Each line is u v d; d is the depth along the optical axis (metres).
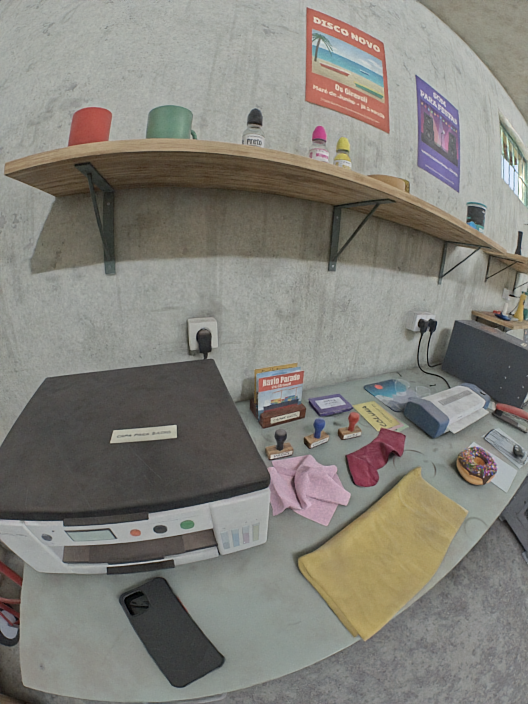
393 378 0.888
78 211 0.374
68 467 0.222
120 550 0.243
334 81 0.423
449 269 0.875
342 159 0.418
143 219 0.442
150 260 0.484
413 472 0.441
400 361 0.952
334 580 0.273
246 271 0.580
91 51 0.186
